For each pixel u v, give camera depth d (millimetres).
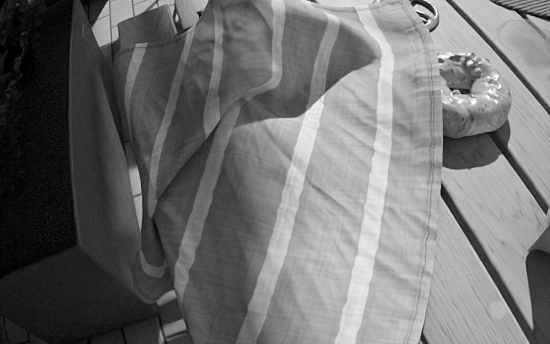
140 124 358
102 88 1123
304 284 289
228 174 307
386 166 338
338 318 278
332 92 375
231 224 305
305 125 351
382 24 416
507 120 364
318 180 329
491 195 329
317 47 372
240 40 314
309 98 372
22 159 795
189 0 448
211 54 335
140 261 370
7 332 949
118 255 835
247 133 314
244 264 300
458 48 406
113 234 849
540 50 409
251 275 296
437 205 320
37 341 948
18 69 576
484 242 310
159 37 419
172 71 377
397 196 327
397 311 285
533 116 367
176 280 296
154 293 399
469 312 286
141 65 393
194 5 443
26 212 734
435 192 324
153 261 360
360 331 278
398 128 345
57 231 715
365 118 358
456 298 290
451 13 433
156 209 321
